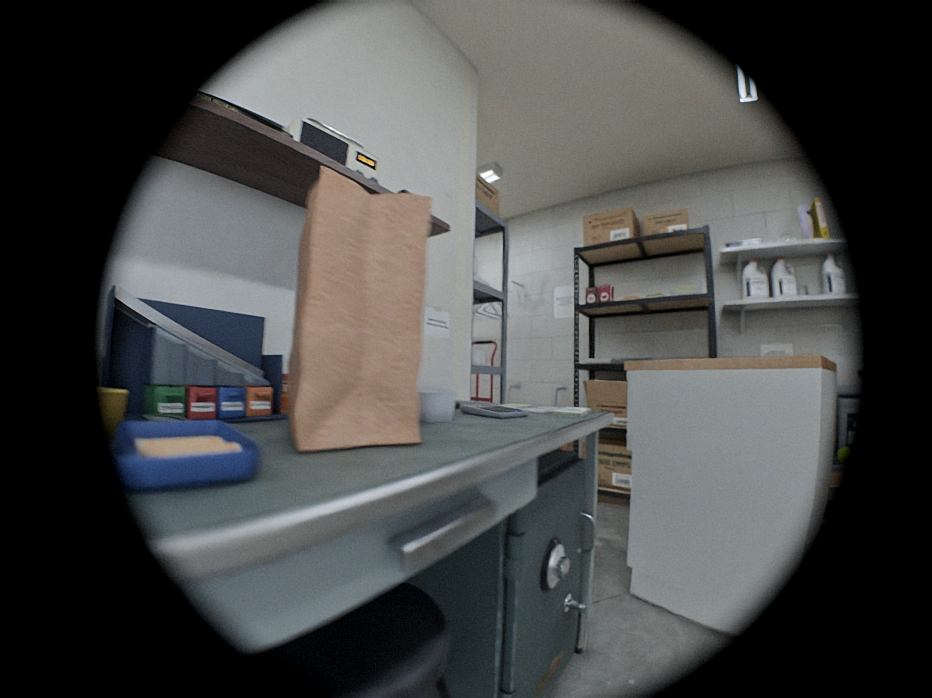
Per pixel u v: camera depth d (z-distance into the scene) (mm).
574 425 694
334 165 693
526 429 607
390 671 378
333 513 239
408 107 1190
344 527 245
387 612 495
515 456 467
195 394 503
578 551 892
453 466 363
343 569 268
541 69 1573
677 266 2400
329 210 404
